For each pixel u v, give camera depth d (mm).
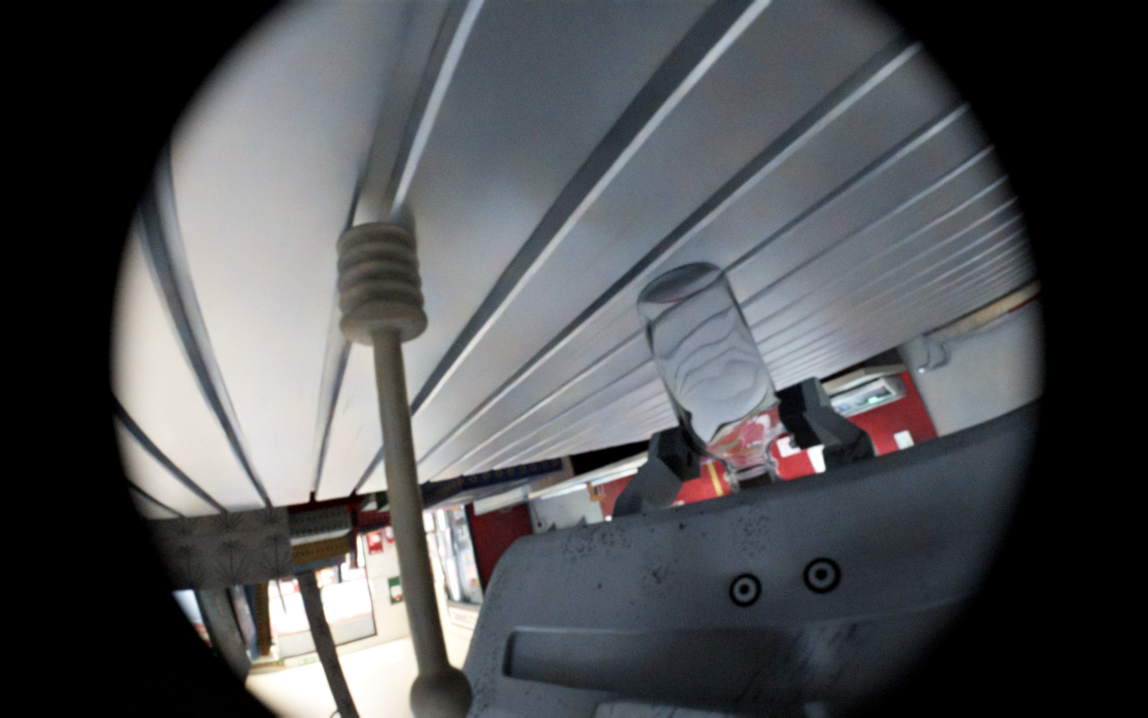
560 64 72
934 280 291
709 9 77
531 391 269
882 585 71
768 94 90
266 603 1183
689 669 87
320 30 54
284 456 258
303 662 5765
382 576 7095
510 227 112
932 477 78
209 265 90
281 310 116
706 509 115
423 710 64
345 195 86
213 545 475
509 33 64
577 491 3595
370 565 7064
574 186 116
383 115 83
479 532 3870
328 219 91
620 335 215
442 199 96
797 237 163
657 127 92
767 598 85
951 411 1529
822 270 205
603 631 109
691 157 105
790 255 178
